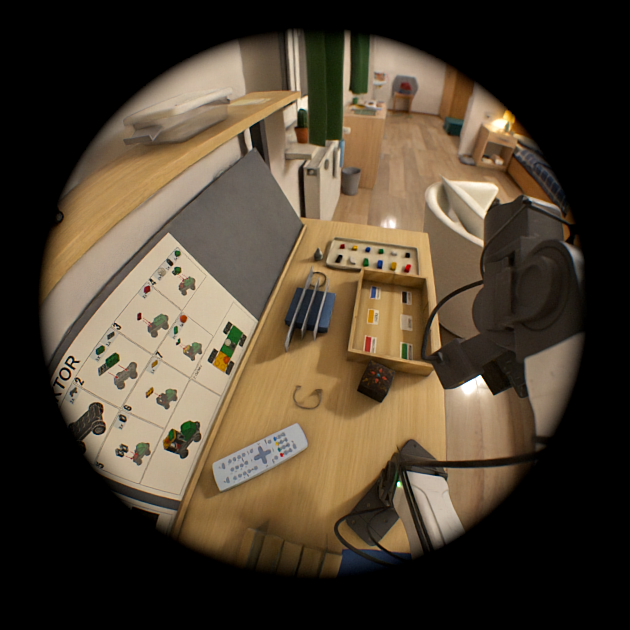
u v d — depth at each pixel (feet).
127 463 1.071
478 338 0.760
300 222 2.978
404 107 18.026
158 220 1.609
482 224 3.139
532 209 0.497
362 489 1.345
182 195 1.787
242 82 2.152
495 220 0.626
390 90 17.303
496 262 0.604
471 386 4.080
